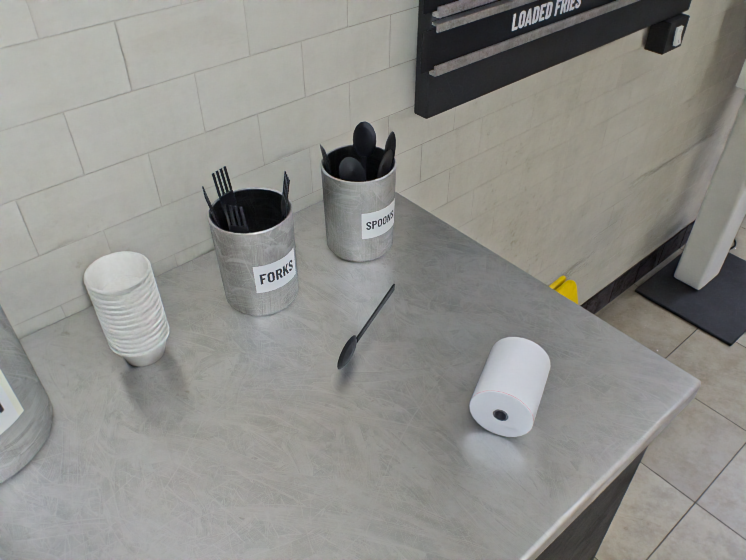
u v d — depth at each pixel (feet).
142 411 2.195
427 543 1.840
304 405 2.216
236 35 2.459
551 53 3.690
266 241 2.316
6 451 1.930
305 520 1.893
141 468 2.025
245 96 2.624
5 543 1.836
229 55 2.483
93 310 2.576
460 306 2.595
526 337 2.463
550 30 3.499
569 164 4.786
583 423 2.158
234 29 2.441
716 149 6.830
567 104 4.334
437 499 1.945
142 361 2.316
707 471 5.375
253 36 2.510
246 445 2.092
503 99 3.820
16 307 2.421
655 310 6.869
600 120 4.762
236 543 1.839
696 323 6.663
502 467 2.029
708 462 5.442
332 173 2.786
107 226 2.505
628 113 5.011
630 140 5.284
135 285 2.089
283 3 2.524
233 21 2.422
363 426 2.149
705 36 5.240
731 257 7.496
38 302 2.472
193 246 2.836
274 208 2.544
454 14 3.007
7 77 2.008
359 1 2.762
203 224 2.812
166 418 2.173
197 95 2.479
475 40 3.168
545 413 2.189
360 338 2.459
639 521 5.037
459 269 2.772
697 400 5.947
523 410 1.996
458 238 2.940
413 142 3.472
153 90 2.350
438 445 2.092
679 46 4.627
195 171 2.647
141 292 2.127
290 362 2.366
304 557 1.808
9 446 1.933
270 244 2.335
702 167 6.820
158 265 2.762
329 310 2.577
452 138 3.682
